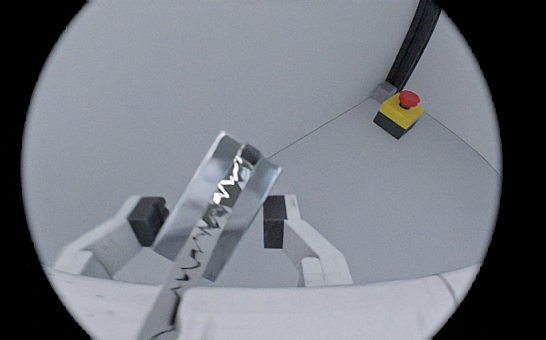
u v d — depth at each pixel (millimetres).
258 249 296
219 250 77
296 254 77
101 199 215
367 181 362
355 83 399
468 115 390
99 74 138
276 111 305
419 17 347
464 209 328
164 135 214
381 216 324
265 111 290
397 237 305
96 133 166
